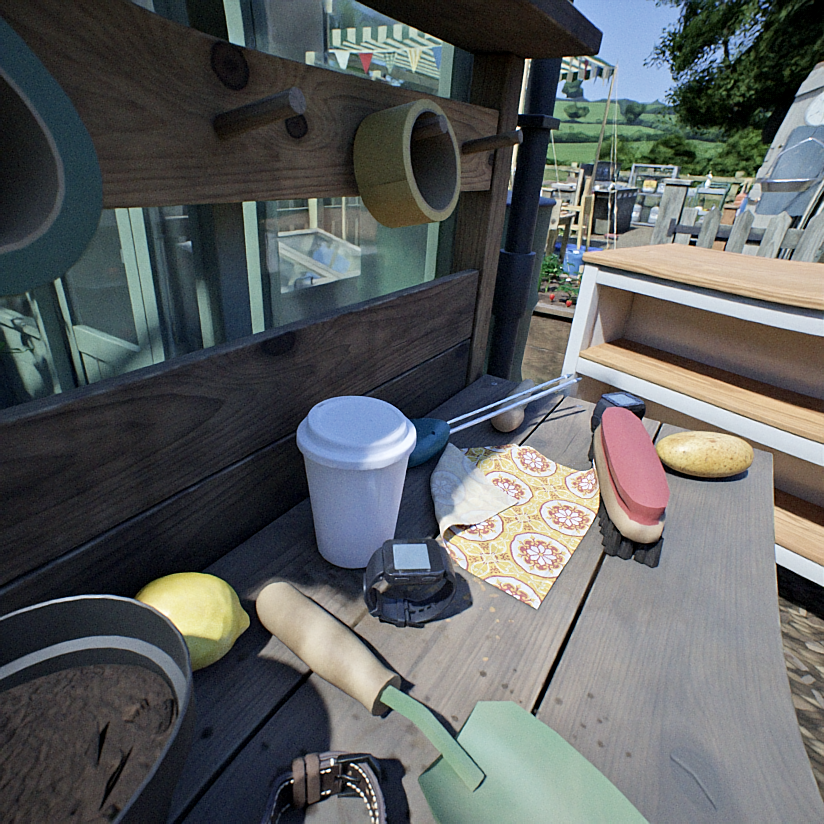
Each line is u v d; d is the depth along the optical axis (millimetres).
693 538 484
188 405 362
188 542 399
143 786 177
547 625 382
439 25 502
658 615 397
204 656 309
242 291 460
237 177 342
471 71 664
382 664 315
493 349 864
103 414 311
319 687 327
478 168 620
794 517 1537
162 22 280
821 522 1527
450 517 465
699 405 1521
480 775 268
